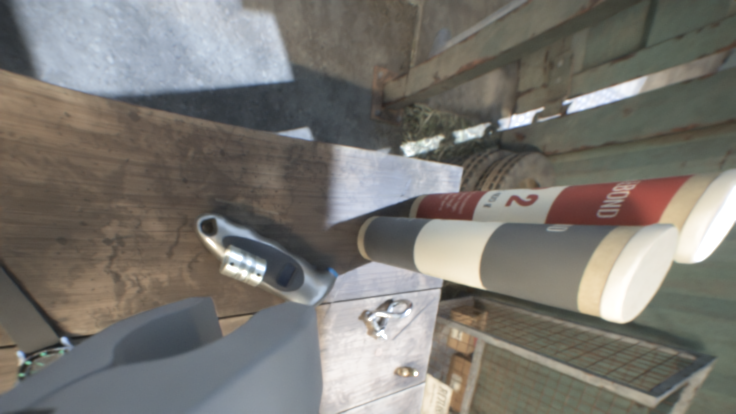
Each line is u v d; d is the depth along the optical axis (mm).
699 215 186
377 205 346
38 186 200
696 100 1130
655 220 200
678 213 193
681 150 1181
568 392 1494
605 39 1308
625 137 1268
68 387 96
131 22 795
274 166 272
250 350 108
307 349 141
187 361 104
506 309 1625
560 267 178
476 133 1558
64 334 231
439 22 1245
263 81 979
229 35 900
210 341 176
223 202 259
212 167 247
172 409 84
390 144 1303
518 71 1531
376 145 1269
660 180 207
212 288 278
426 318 461
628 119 1258
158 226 240
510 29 794
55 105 194
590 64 1368
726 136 1115
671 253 172
